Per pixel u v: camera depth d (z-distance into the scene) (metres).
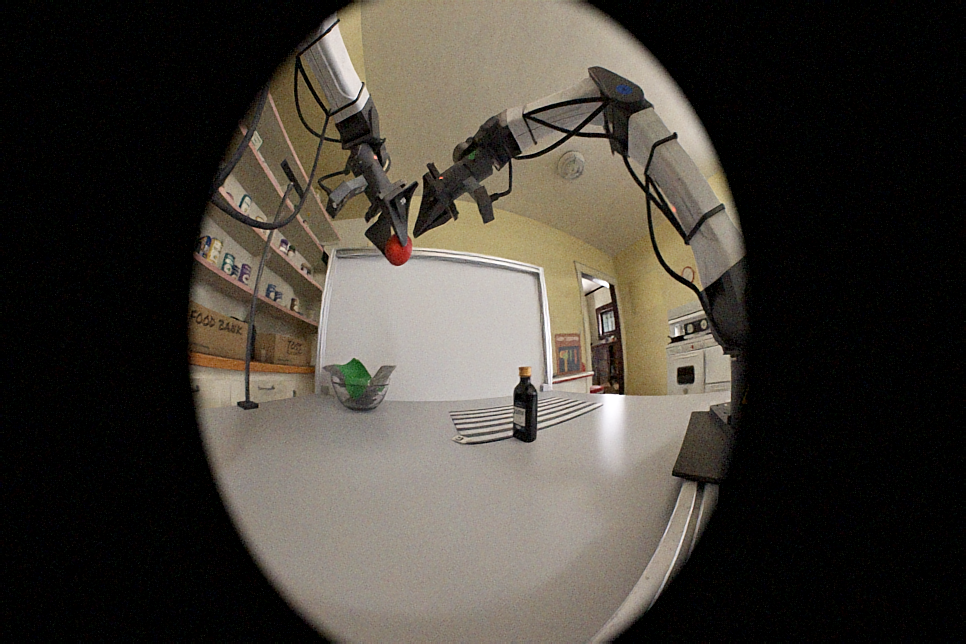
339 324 0.767
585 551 0.074
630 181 1.201
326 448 0.227
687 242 0.077
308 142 0.593
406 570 0.076
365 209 1.419
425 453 0.299
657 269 1.722
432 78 0.714
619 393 2.397
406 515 0.139
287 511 0.068
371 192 0.257
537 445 0.311
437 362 0.882
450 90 0.820
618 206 1.615
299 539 0.053
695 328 1.020
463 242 1.882
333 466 0.185
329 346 0.734
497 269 1.060
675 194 0.074
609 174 1.259
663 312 1.659
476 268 1.022
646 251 1.906
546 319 1.068
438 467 0.252
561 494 0.158
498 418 0.528
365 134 0.204
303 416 0.328
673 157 0.058
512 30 0.378
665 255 1.524
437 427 0.458
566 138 0.160
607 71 0.076
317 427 0.298
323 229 1.189
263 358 0.456
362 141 0.216
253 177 0.270
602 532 0.083
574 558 0.072
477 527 0.131
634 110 0.074
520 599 0.054
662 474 0.095
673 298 1.450
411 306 0.889
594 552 0.068
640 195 1.291
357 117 0.169
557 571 0.067
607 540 0.072
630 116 0.082
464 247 1.875
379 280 0.861
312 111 0.425
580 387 1.271
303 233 0.847
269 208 0.505
